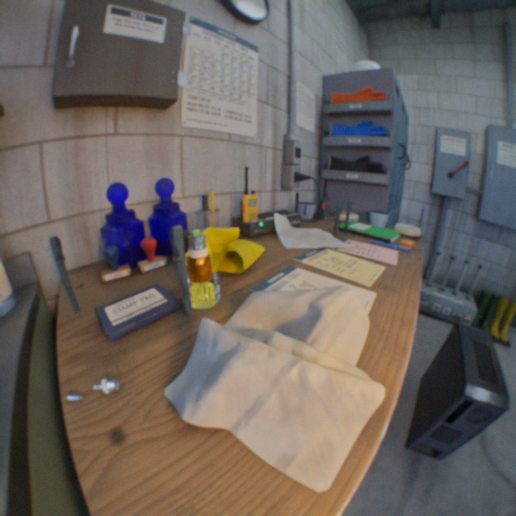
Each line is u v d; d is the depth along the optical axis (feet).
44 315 1.059
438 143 4.226
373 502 1.339
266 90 2.346
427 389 2.475
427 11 2.424
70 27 0.506
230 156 2.322
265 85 2.301
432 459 1.632
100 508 0.180
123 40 0.823
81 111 1.034
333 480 0.314
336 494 0.278
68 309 0.873
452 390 1.628
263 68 2.163
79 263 1.422
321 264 1.560
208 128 1.967
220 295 1.133
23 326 0.657
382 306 1.026
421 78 3.971
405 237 2.539
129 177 1.569
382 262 1.633
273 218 2.379
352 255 1.775
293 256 1.717
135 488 0.257
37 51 0.522
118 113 1.274
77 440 0.316
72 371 0.534
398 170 3.667
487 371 1.452
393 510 1.150
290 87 2.578
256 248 1.673
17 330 0.615
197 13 1.228
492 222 3.697
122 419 0.431
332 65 3.289
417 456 1.775
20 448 0.226
